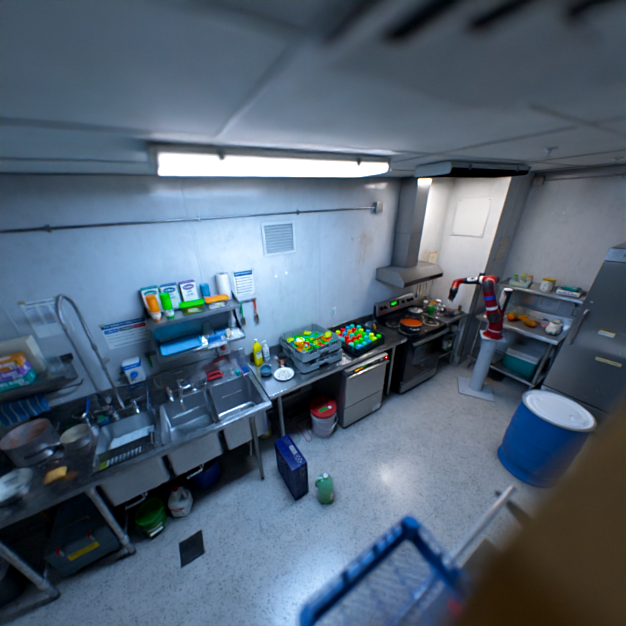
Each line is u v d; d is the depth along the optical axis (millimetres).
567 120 824
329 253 2665
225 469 2508
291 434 2855
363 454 2593
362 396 2820
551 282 2949
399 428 2868
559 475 187
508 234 3202
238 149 992
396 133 903
